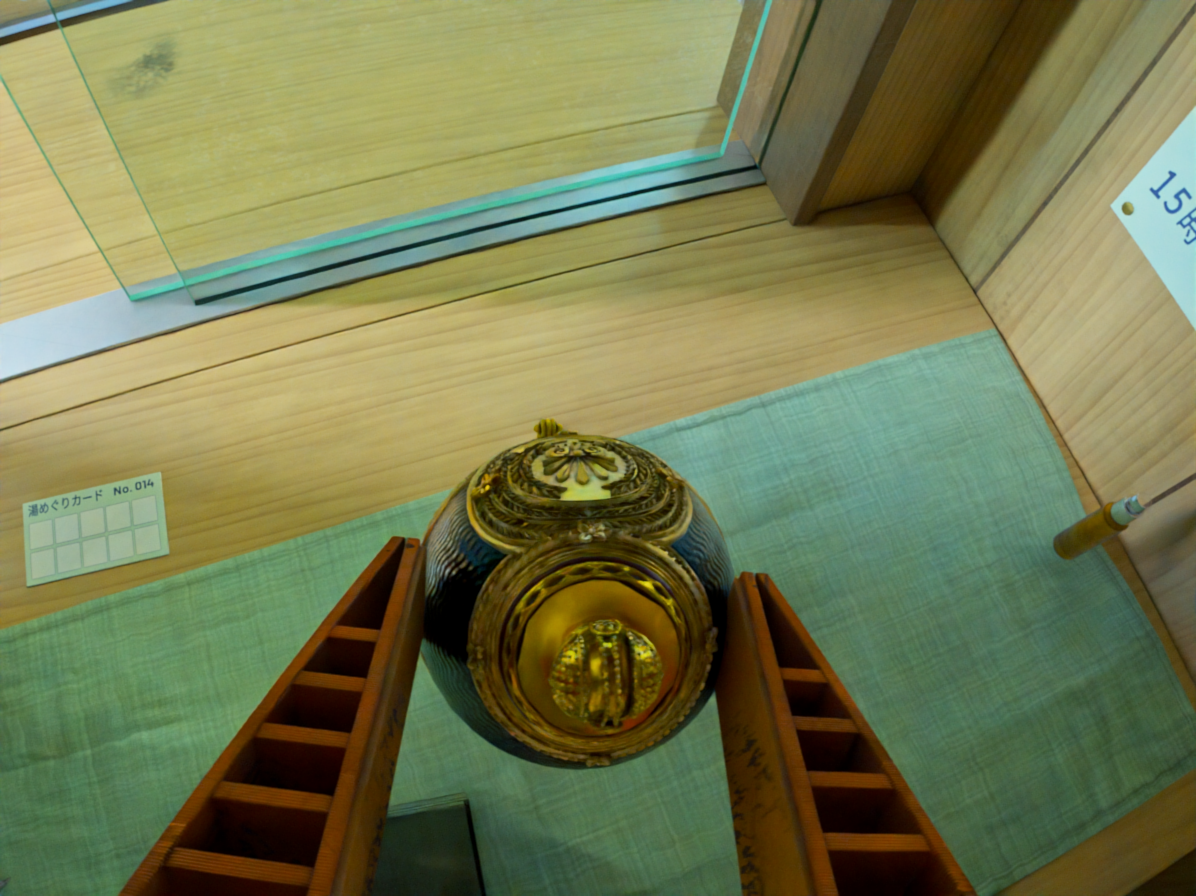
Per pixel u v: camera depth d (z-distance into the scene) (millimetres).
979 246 631
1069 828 484
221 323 572
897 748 496
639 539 128
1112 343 536
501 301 600
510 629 123
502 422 562
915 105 584
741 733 121
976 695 515
